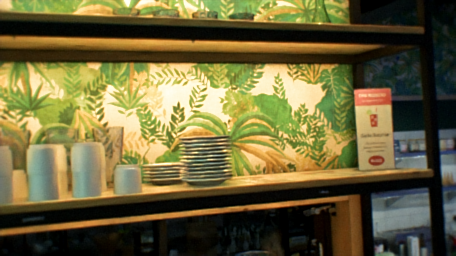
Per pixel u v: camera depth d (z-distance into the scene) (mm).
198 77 1525
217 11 1556
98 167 1112
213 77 1542
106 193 1163
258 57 1555
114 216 1094
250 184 1210
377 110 1496
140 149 1455
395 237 5120
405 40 1384
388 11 3853
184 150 1221
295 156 1625
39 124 1364
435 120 1406
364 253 1674
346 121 1697
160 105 1481
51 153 1077
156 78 1480
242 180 1338
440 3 5754
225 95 1552
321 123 1664
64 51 1359
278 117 1611
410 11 5602
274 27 1248
